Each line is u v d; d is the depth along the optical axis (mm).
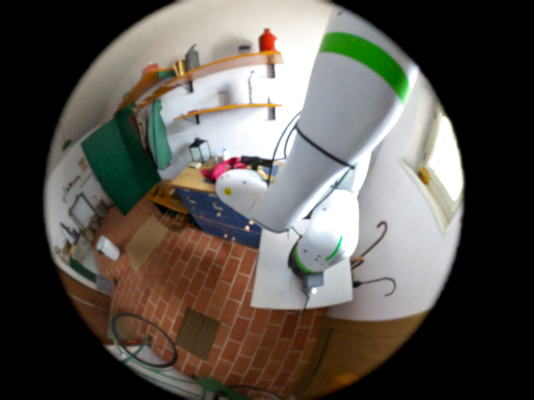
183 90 660
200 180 832
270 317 778
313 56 321
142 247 1259
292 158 165
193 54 338
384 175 516
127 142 1381
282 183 198
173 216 1662
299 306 273
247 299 927
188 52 310
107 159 1044
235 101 698
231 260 1231
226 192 295
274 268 380
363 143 83
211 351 466
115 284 685
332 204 254
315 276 287
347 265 339
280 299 300
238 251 1306
